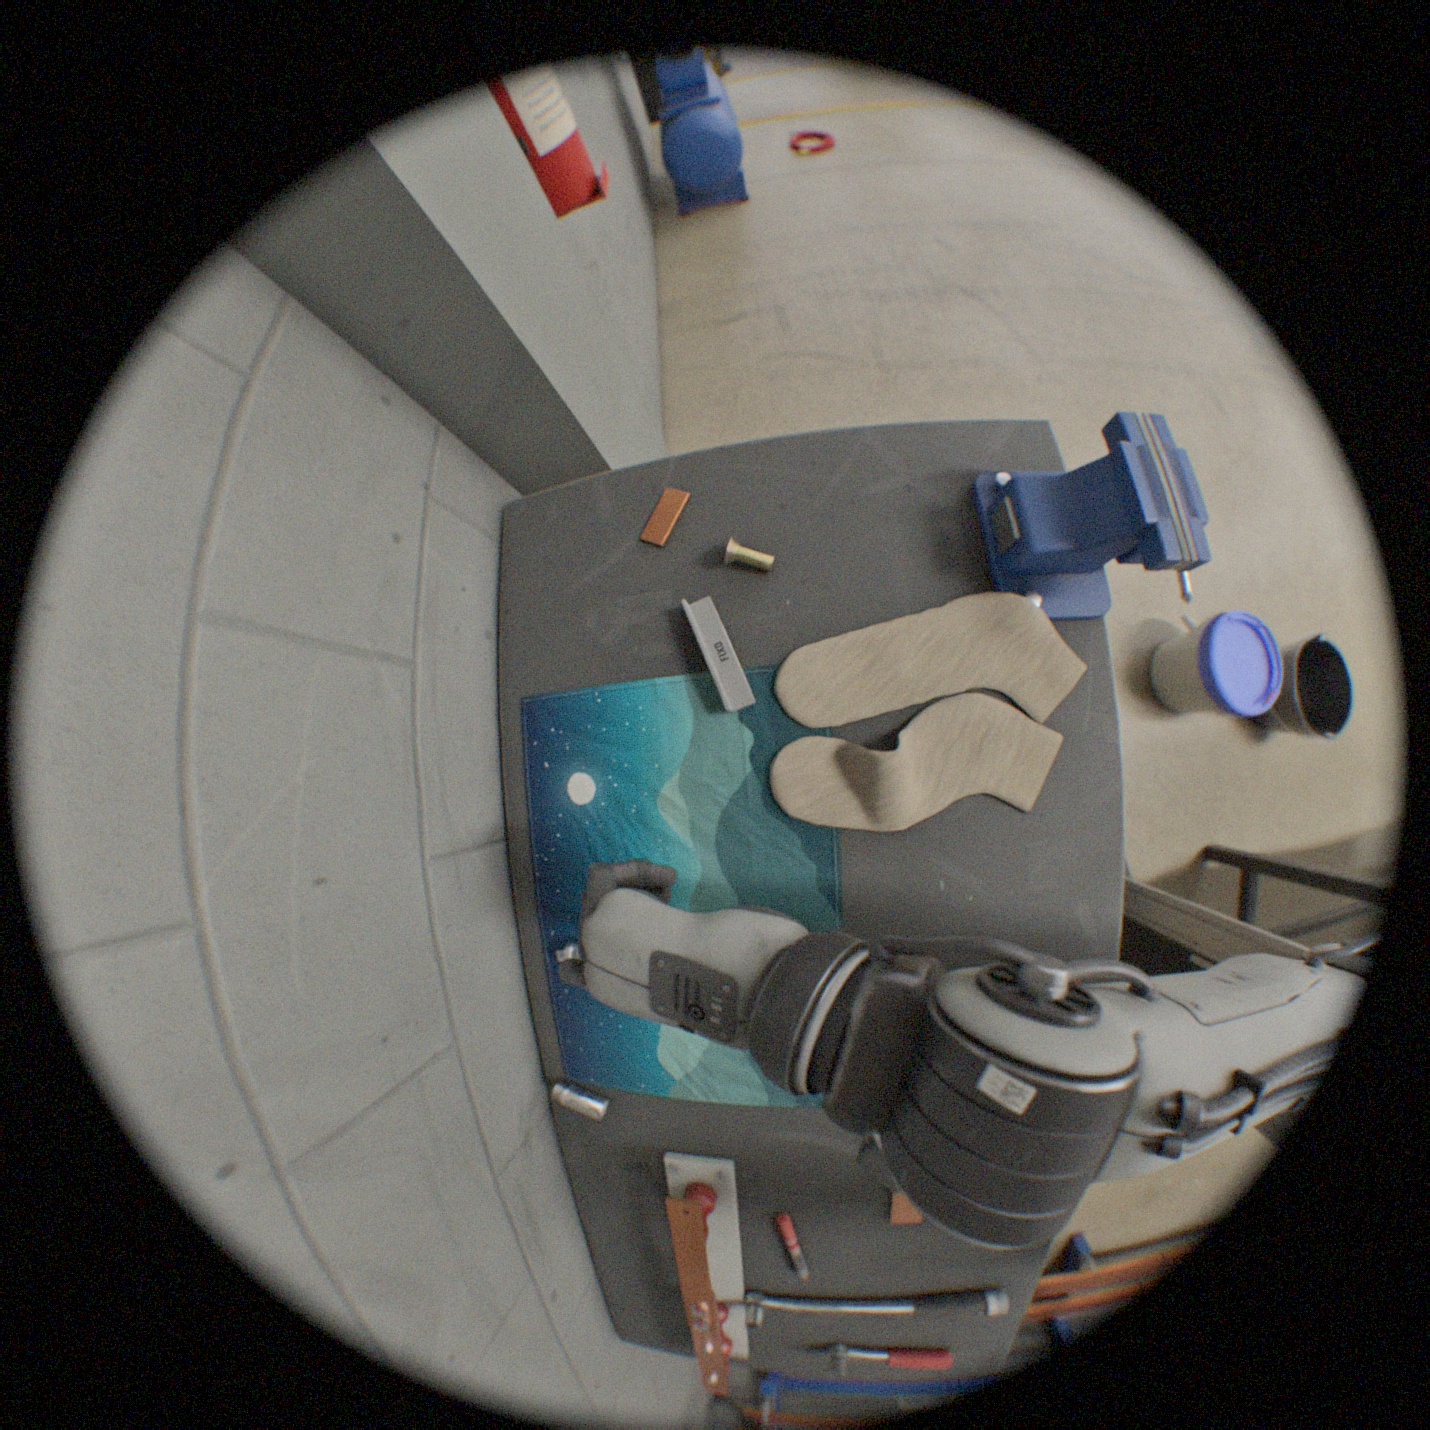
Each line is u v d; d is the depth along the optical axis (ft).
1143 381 3.221
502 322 0.914
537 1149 1.407
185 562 0.547
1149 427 0.730
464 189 0.639
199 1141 0.414
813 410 4.159
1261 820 2.942
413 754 1.193
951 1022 0.322
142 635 0.480
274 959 0.687
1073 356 3.434
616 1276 1.448
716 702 1.390
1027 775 1.152
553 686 1.528
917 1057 0.339
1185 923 1.712
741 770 1.368
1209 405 2.997
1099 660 1.118
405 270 0.677
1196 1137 0.212
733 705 1.359
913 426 1.257
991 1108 0.252
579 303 1.359
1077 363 3.427
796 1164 1.287
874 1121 0.365
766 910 0.562
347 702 0.968
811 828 1.317
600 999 0.600
